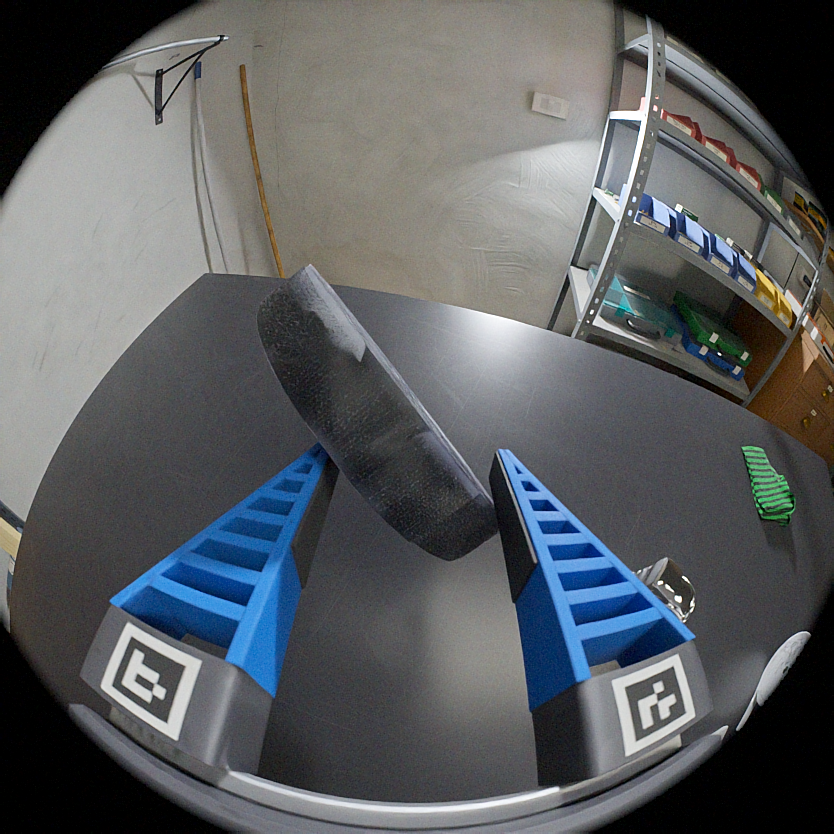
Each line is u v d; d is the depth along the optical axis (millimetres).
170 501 233
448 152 933
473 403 319
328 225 1295
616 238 643
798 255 462
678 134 347
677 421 321
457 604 206
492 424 305
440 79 702
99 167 400
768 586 165
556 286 1225
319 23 505
